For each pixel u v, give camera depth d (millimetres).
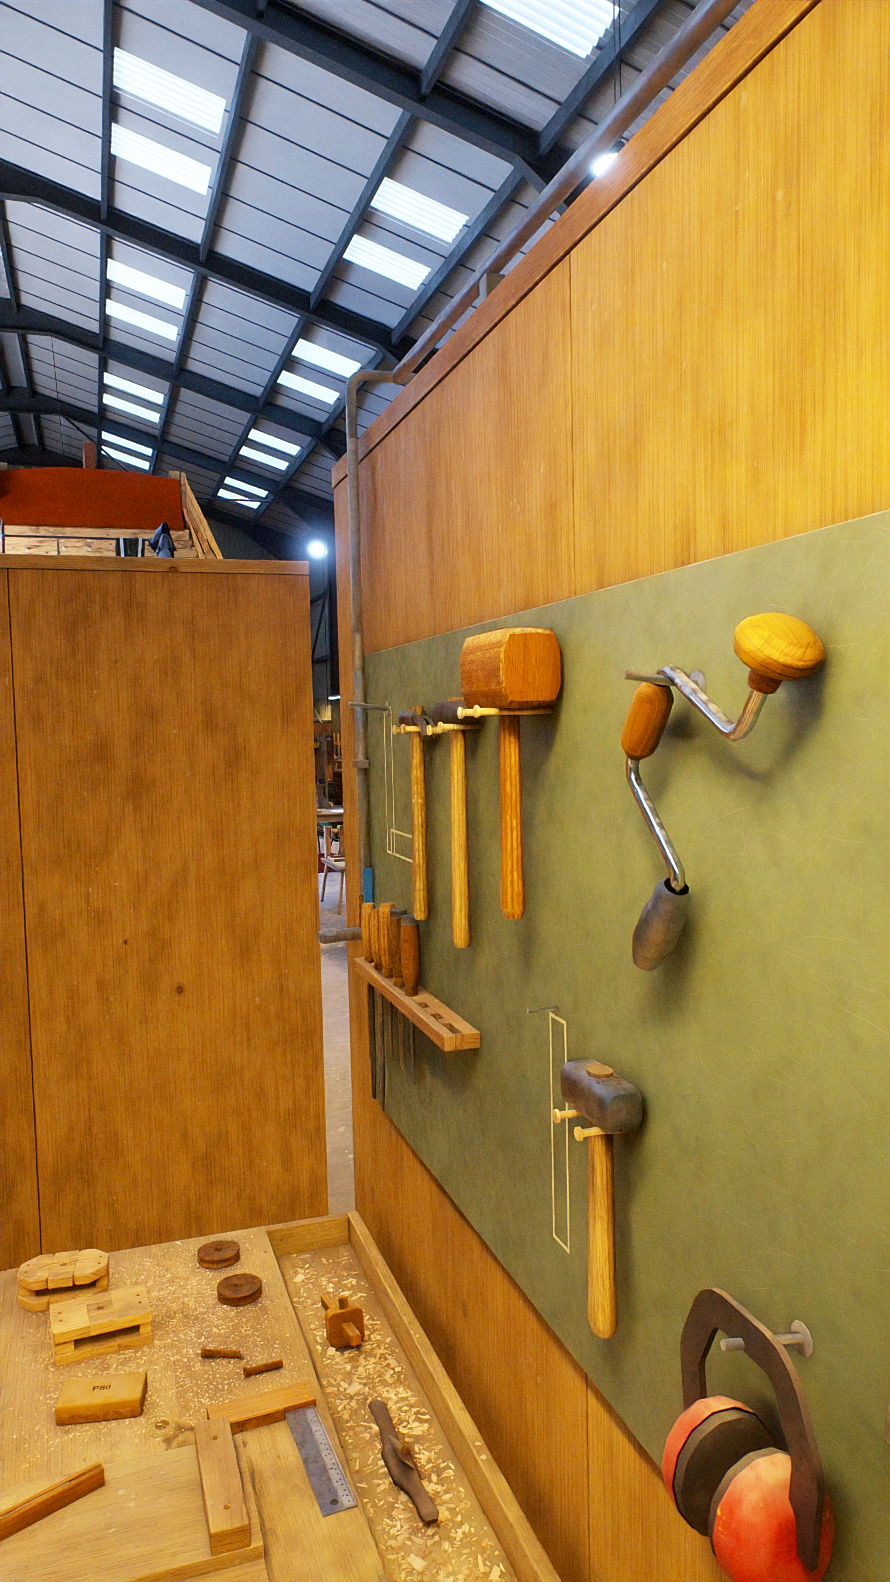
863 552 702
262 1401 1518
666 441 967
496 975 1392
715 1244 911
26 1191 3356
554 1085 1226
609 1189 1042
